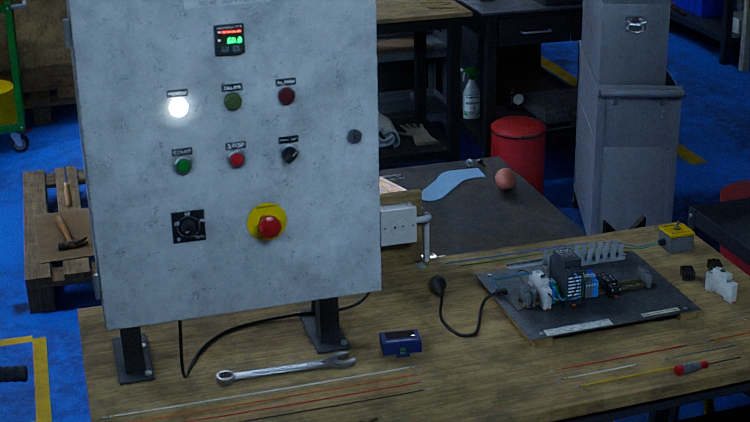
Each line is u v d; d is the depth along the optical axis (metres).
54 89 6.528
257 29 1.871
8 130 5.876
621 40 4.400
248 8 1.853
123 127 1.857
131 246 1.936
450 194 3.303
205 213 1.959
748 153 5.963
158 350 2.364
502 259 2.764
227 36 1.849
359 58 1.947
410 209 2.637
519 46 7.020
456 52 5.231
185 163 1.908
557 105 5.735
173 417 2.134
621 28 4.382
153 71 1.840
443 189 3.330
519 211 3.191
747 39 7.287
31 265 4.391
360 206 2.049
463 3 5.326
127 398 2.192
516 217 3.153
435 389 2.232
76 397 3.793
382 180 3.296
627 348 2.375
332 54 1.929
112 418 2.127
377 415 2.148
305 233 2.034
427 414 2.151
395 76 6.414
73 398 3.787
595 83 4.531
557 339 2.412
